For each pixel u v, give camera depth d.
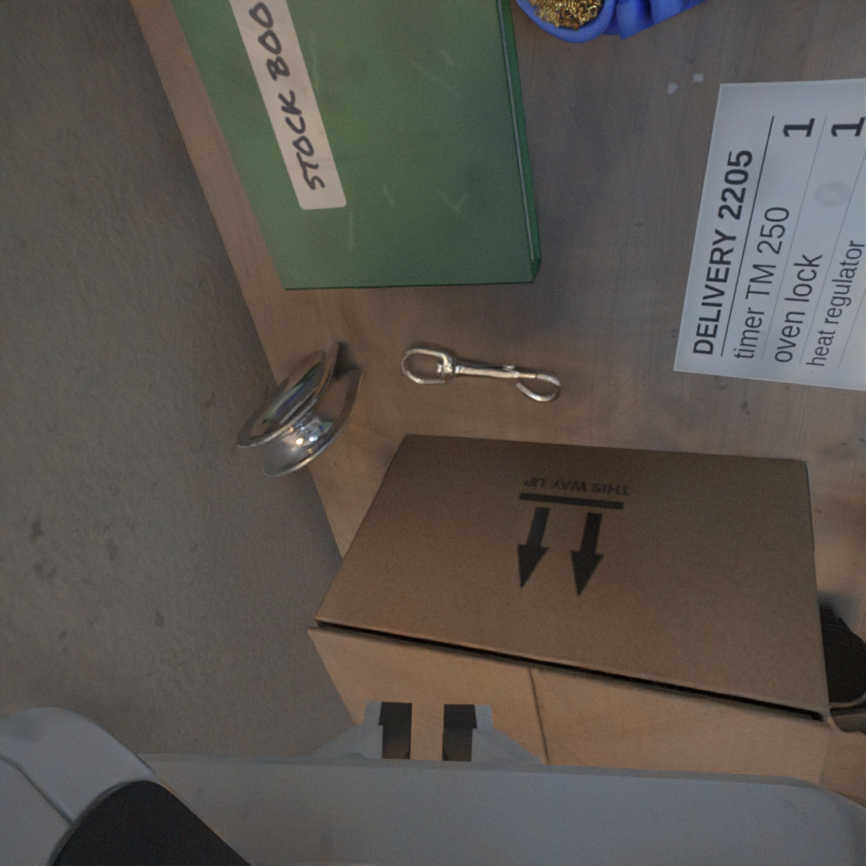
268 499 0.533
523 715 0.374
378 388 0.478
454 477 0.454
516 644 0.355
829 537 0.443
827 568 0.460
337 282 0.403
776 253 0.339
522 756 0.192
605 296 0.382
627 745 0.361
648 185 0.337
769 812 0.161
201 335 0.447
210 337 0.455
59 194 0.343
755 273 0.348
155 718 0.437
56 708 0.070
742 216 0.333
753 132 0.309
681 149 0.323
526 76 0.323
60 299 0.348
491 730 0.207
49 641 0.359
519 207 0.340
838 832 0.156
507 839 0.148
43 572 0.352
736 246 0.342
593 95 0.319
